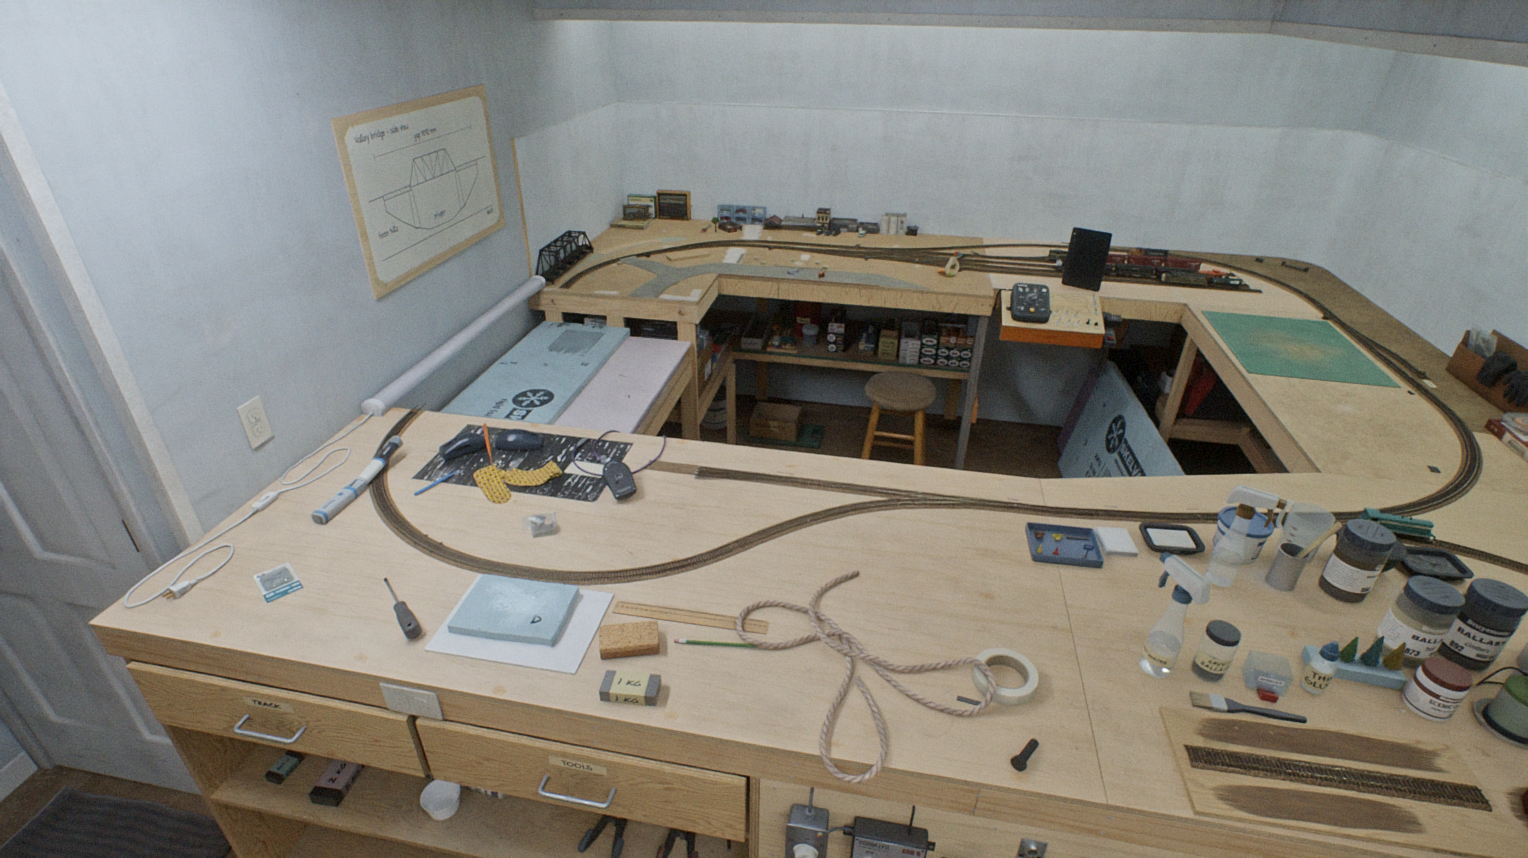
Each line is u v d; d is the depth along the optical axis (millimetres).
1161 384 3491
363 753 1498
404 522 1767
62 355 1491
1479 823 1137
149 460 1588
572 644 1452
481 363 2854
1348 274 3261
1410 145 2941
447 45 2433
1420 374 2472
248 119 1733
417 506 1837
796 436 4069
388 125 2192
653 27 3660
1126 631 1492
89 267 1427
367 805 1753
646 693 1326
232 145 1700
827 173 3816
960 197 3745
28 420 1628
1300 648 1453
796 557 1684
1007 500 1872
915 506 1842
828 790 1292
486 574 1627
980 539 1740
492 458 2022
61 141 1358
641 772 1344
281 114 1823
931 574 1637
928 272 3343
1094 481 1945
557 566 1653
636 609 1537
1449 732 1290
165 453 1612
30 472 1707
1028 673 1368
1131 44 3305
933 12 2680
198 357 1673
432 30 2350
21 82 1289
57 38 1335
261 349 1841
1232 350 2648
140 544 1725
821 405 4480
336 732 1481
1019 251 3622
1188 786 1187
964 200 3748
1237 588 1599
